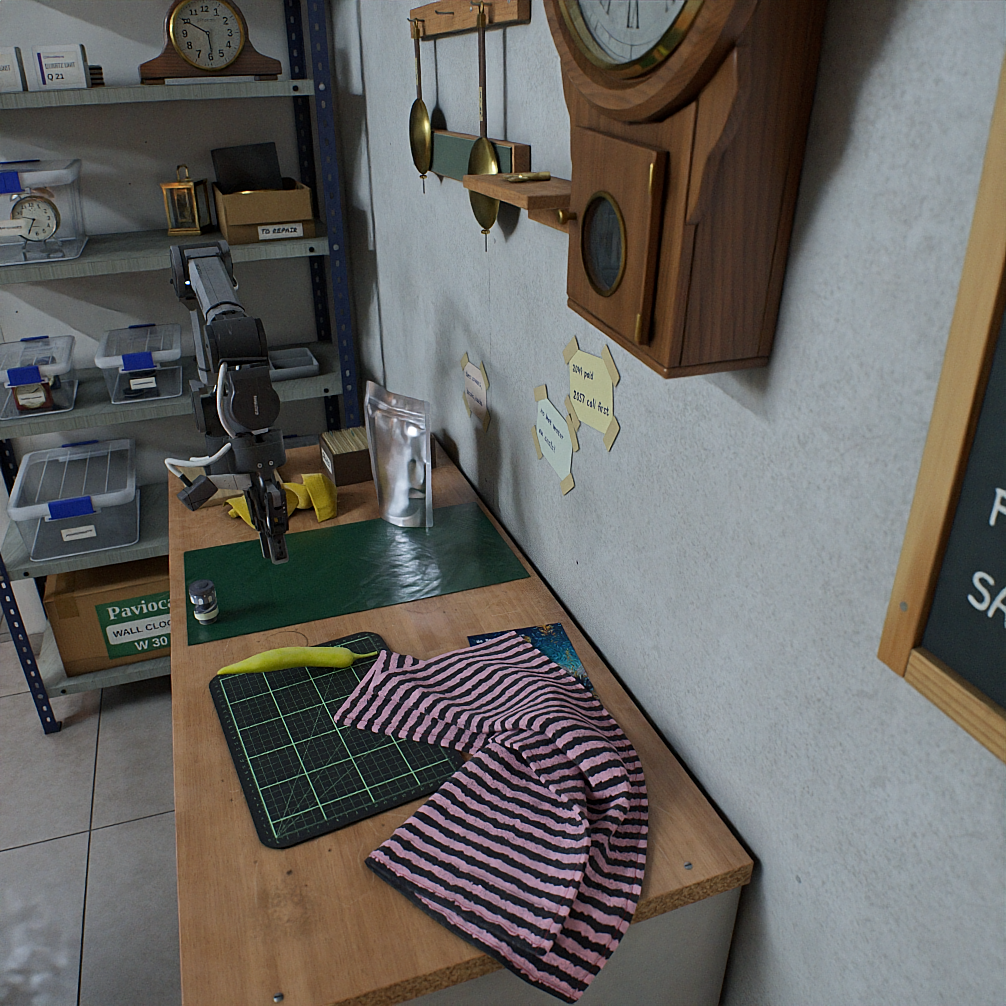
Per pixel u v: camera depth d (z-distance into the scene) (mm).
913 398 522
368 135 1882
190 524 1384
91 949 1637
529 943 698
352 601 1175
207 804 847
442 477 1535
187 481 1066
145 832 1907
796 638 681
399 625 1126
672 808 839
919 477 506
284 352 2229
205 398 1438
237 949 702
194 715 968
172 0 1943
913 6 468
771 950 792
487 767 867
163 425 2363
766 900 788
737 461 720
